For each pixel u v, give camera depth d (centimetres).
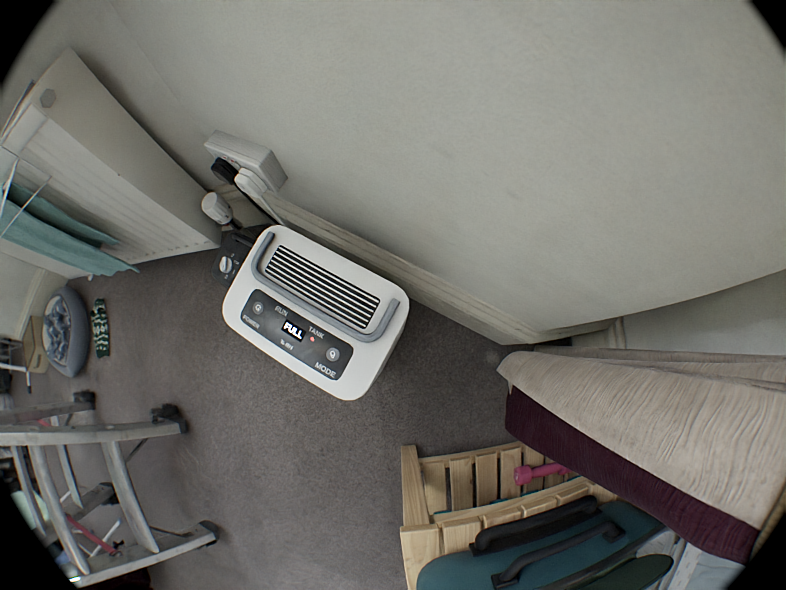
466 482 55.9
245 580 54.5
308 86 21.5
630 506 23.7
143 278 78.2
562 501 29.8
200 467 65.5
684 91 6.7
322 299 39.6
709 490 6.6
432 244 43.0
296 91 22.8
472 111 17.2
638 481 15.0
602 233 20.6
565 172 17.5
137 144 31.6
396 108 20.3
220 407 70.6
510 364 50.9
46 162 16.1
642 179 13.4
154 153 36.9
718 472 6.7
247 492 64.9
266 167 39.1
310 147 32.5
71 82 12.4
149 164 36.0
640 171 13.1
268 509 64.0
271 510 64.0
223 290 78.0
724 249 11.6
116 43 15.6
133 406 68.0
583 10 6.9
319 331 38.7
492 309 56.6
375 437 70.5
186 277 78.6
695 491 7.7
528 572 18.8
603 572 15.6
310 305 38.4
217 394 71.4
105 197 31.9
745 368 9.9
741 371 10.1
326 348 38.2
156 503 59.4
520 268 35.2
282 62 19.2
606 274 25.2
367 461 68.9
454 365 74.8
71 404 49.5
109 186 30.1
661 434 13.7
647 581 9.1
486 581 19.1
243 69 21.4
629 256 20.6
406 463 57.0
